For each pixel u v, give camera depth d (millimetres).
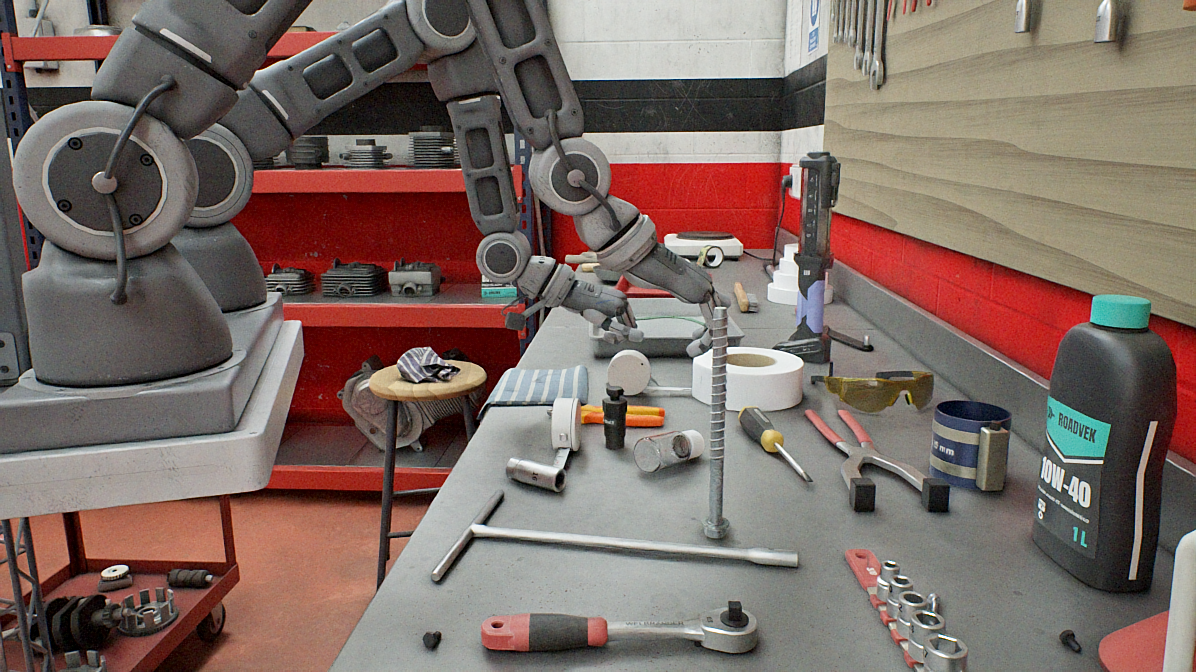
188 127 602
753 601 632
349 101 942
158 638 1798
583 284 1121
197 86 597
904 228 1448
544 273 1095
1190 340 706
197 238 837
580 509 797
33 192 556
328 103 924
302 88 905
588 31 2874
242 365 664
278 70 890
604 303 1101
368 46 957
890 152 1535
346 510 2761
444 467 2771
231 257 858
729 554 691
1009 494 825
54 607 1752
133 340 587
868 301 1667
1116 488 626
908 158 1429
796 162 2600
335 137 3012
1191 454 704
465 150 1058
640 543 707
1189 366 708
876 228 1682
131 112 573
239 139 869
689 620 581
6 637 1056
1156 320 754
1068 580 660
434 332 3144
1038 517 708
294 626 2084
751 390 1085
